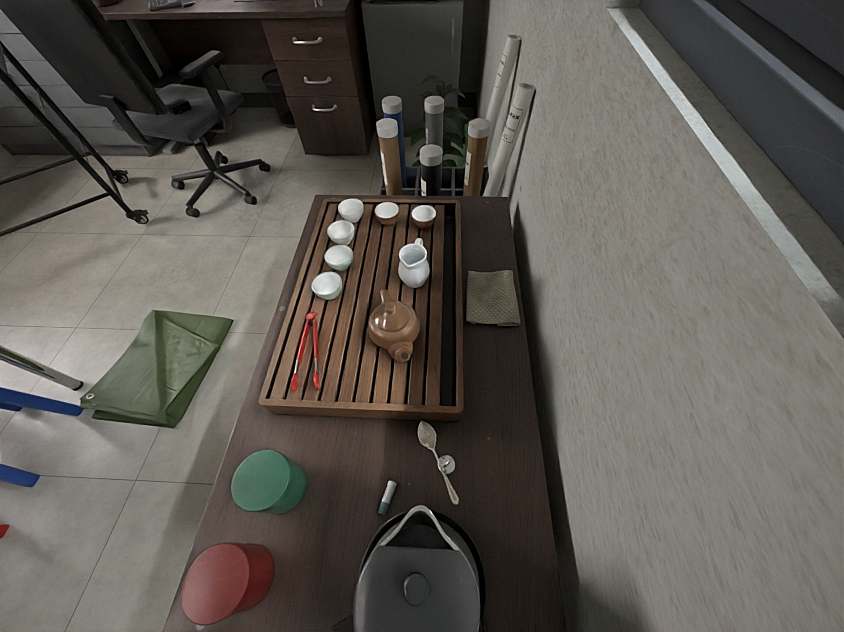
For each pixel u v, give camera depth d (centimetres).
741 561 23.8
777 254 21.8
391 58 190.6
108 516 111.6
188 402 130.7
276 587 49.5
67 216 195.2
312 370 63.0
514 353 69.3
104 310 157.8
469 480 56.6
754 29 31.0
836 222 22.1
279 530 53.4
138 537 108.2
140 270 170.9
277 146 229.9
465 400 64.2
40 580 102.8
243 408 64.4
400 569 32.4
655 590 32.8
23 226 159.9
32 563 105.2
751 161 26.9
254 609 48.3
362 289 73.1
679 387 30.3
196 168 218.1
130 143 217.1
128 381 131.8
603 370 44.2
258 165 218.3
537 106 79.5
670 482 31.1
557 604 47.7
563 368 58.3
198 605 41.7
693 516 28.2
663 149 33.4
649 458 34.2
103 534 108.9
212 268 170.5
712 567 26.2
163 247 179.5
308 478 57.4
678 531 29.9
